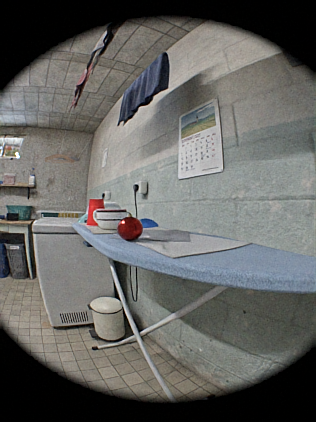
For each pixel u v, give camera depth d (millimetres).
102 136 2146
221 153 632
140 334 628
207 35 631
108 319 934
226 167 620
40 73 980
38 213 2229
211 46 621
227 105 601
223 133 626
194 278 240
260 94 475
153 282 997
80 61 990
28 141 2061
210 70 656
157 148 1011
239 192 576
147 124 1124
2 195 1869
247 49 463
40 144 2186
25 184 1985
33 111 1641
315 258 218
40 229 934
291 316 372
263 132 491
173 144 886
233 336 525
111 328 936
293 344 328
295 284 164
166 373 657
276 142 456
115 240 421
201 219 716
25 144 2035
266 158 489
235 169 588
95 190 2174
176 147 865
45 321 976
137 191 1073
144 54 1022
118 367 675
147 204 1074
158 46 925
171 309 849
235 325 530
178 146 852
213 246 366
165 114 951
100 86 1448
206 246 369
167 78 614
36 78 1032
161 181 962
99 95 1620
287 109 406
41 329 854
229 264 238
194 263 250
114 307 980
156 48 950
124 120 899
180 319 787
